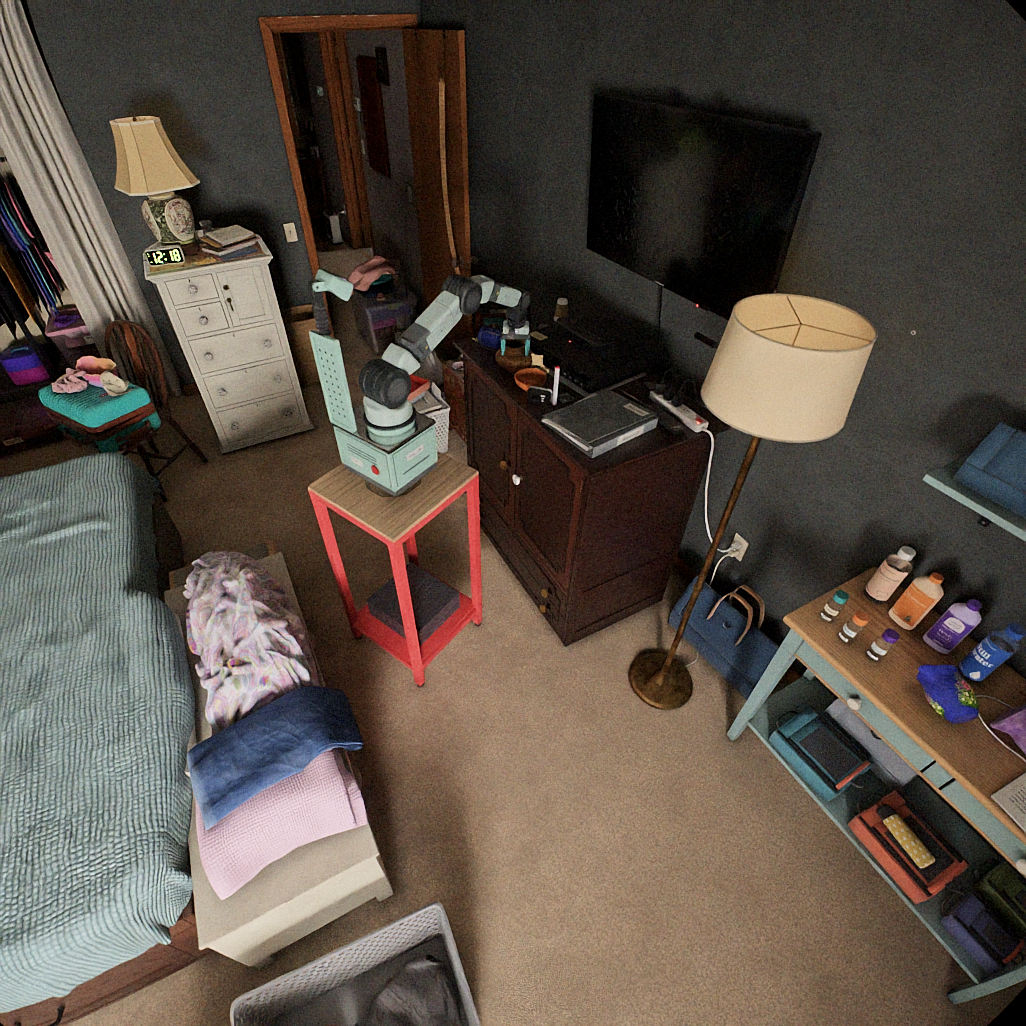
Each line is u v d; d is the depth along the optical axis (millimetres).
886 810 1657
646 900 1716
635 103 1888
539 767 2027
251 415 3395
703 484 2376
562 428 1833
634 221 2112
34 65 2609
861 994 1536
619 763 2036
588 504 1835
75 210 3065
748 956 1609
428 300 4321
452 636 2305
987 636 1371
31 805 1321
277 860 1389
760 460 2054
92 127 2893
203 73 2971
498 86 2787
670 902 1712
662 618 2519
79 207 3047
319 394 3982
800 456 1891
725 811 1908
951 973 1559
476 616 2439
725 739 2098
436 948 1625
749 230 1678
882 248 1453
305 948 1628
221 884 1280
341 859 1391
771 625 2271
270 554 2266
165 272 2716
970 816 1301
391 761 2045
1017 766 1278
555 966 1597
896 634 1430
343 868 1376
